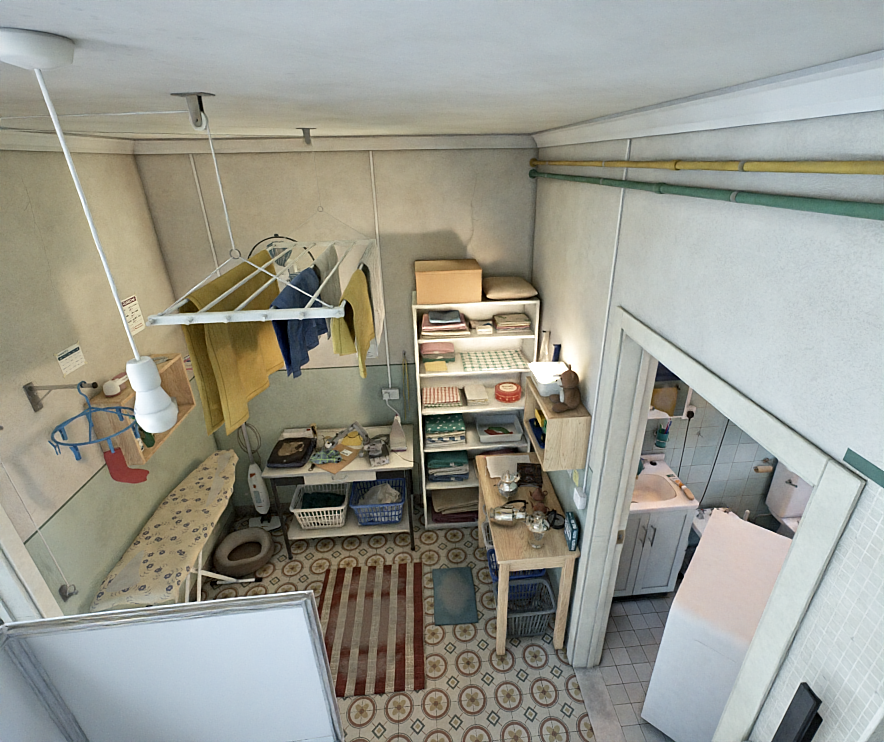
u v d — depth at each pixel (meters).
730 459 3.061
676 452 2.993
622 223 1.698
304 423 3.449
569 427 2.132
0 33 0.499
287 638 1.443
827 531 0.863
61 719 1.437
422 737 2.289
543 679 2.535
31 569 1.799
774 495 3.116
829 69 0.755
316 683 1.554
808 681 0.946
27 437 1.825
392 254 2.976
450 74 0.802
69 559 2.006
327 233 2.884
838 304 0.834
